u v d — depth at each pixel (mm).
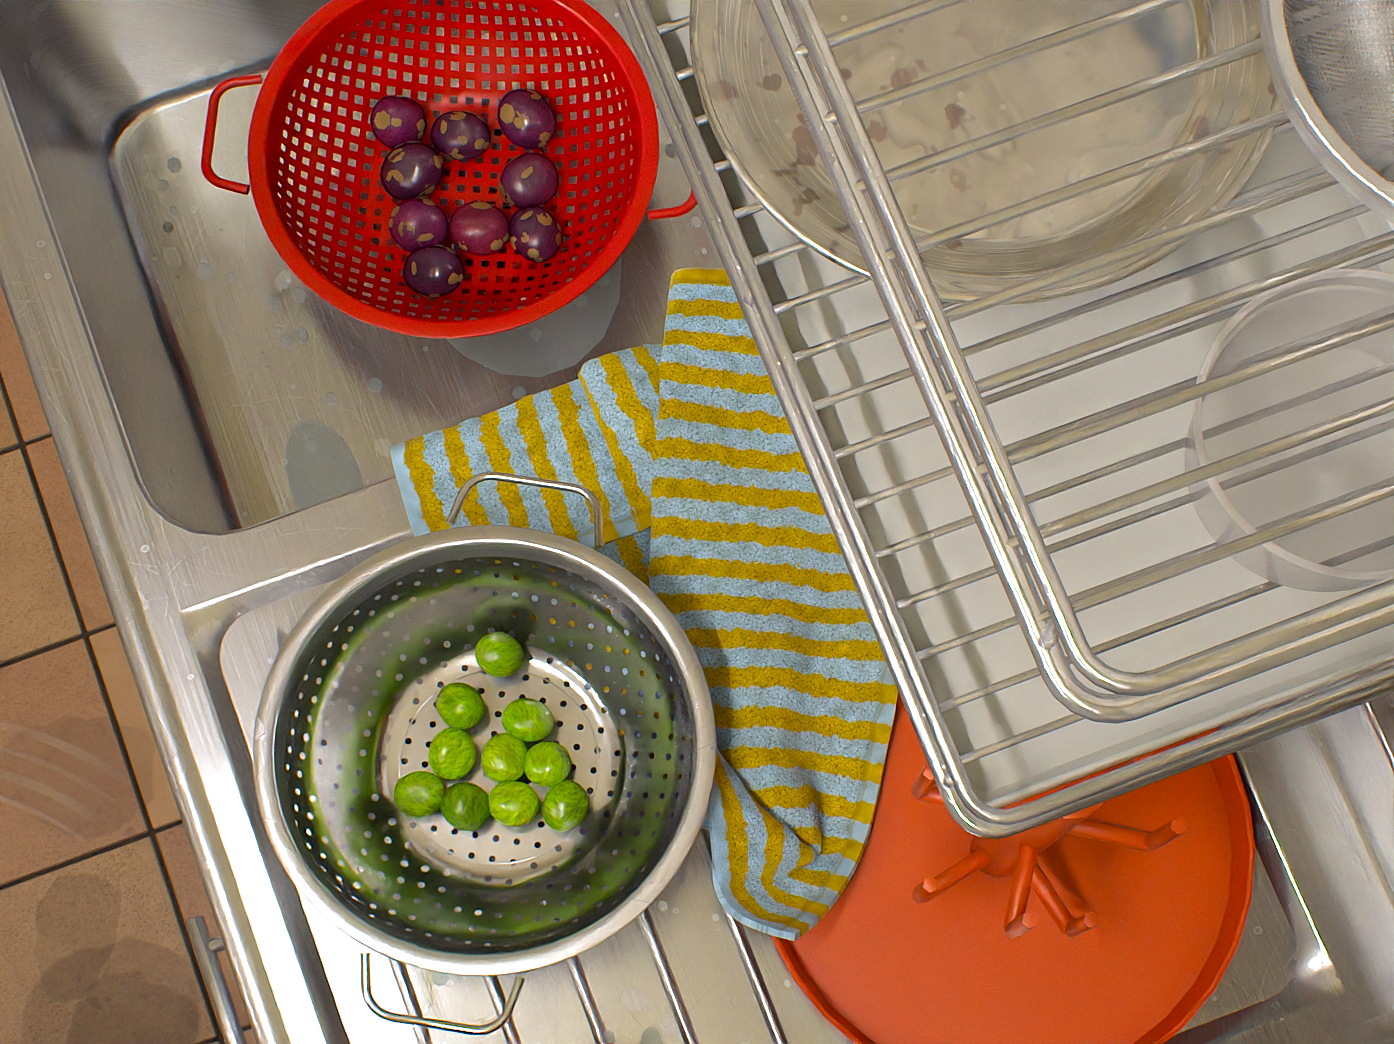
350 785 1332
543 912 1308
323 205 1673
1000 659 988
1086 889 1341
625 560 1386
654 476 1372
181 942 2210
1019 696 985
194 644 1379
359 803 1333
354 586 1289
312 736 1320
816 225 970
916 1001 1328
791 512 1376
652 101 1615
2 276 1430
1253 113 979
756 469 1383
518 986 1240
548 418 1398
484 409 1682
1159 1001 1327
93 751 2252
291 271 1707
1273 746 1359
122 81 1690
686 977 1339
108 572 1387
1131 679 602
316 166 1725
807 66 682
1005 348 1019
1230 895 1337
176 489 1501
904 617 993
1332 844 1346
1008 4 1008
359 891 1297
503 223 1660
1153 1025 1324
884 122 997
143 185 1723
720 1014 1334
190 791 1358
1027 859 1176
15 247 1434
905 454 1008
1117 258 668
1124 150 993
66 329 1423
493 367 1688
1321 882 1341
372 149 1727
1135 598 993
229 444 1678
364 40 1746
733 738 1321
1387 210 620
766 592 1357
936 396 659
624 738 1346
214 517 1599
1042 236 985
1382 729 1262
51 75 1604
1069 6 1008
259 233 1713
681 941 1344
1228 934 1321
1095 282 958
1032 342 1019
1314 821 1349
